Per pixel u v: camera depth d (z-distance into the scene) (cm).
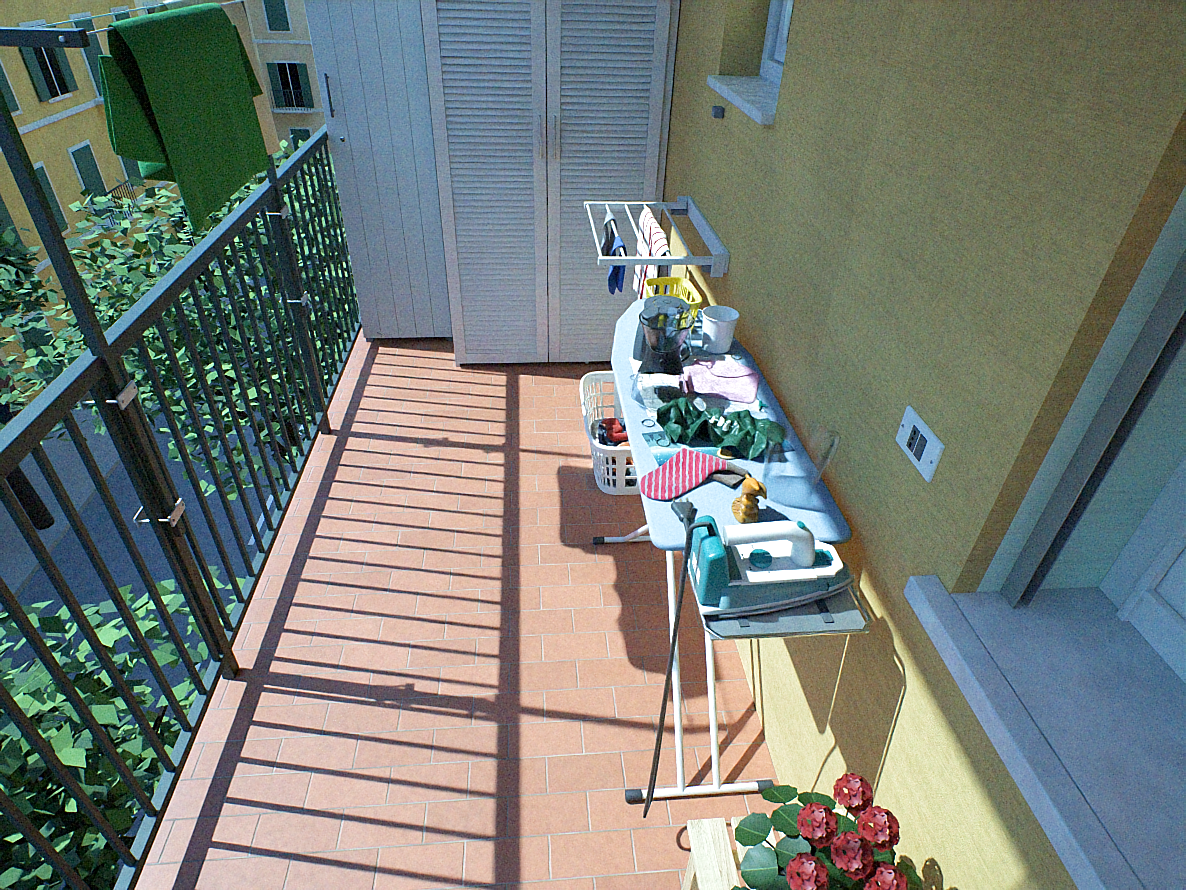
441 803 173.3
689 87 257.0
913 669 114.5
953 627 98.5
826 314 144.3
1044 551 95.1
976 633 98.0
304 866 160.7
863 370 129.0
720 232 221.1
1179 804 78.7
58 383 131.0
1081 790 79.7
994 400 92.9
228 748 183.4
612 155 295.5
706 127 234.7
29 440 119.8
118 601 146.6
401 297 351.5
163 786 163.3
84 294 134.0
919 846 114.1
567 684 202.2
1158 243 73.0
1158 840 75.4
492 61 271.4
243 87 169.5
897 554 118.6
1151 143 68.7
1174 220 71.6
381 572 235.6
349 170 314.3
